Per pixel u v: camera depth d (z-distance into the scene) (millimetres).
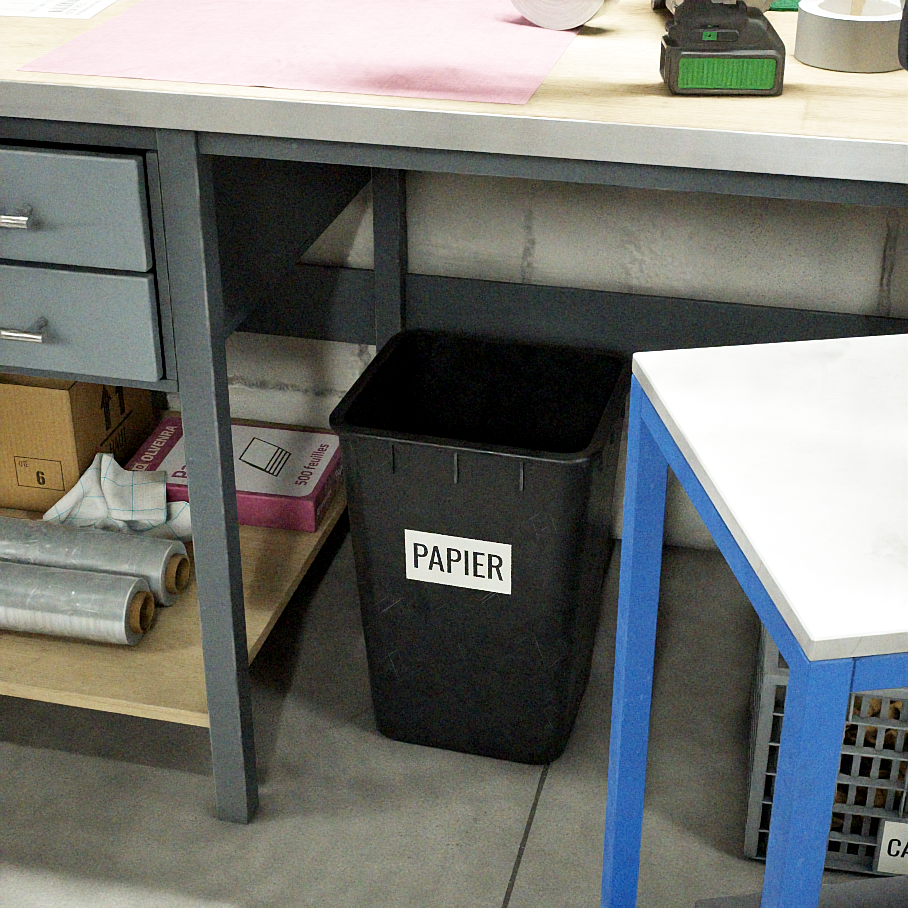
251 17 1682
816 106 1390
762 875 1825
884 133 1320
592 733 2053
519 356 2013
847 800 1784
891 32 1472
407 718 2010
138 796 1946
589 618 2019
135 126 1520
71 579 1948
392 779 1974
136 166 1511
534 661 1905
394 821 1906
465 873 1828
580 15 1608
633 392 1171
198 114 1442
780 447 1034
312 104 1411
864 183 1376
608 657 2201
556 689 1929
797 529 943
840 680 860
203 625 1773
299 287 2380
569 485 1766
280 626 2268
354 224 2341
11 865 1840
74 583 1943
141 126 1518
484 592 1872
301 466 2268
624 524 1228
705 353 1163
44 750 2024
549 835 1884
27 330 1580
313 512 2189
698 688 2138
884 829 1779
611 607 2310
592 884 1812
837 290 2209
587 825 1899
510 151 1387
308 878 1821
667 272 2257
